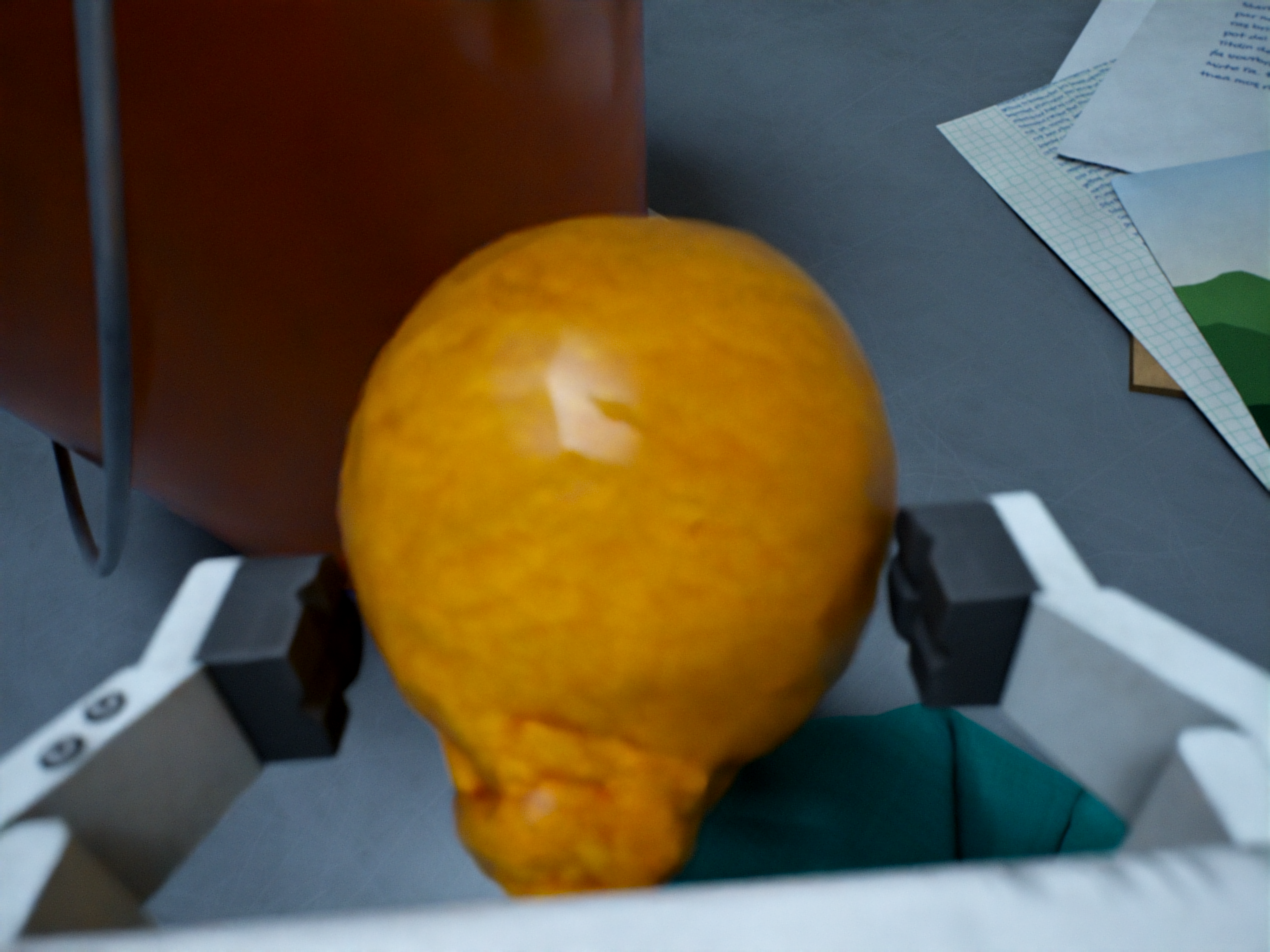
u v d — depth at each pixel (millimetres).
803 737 237
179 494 224
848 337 93
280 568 92
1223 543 261
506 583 78
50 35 110
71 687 292
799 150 390
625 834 85
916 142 382
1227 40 381
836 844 227
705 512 77
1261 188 329
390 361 90
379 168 149
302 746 92
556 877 85
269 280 156
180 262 146
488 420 79
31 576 320
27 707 290
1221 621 249
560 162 183
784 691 87
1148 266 319
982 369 310
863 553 89
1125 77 377
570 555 77
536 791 84
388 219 158
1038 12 421
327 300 165
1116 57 388
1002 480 284
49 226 134
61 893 66
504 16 148
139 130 124
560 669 79
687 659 79
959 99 394
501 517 78
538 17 155
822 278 345
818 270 348
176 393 176
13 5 106
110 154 100
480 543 79
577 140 185
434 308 89
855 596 90
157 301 152
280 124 133
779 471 80
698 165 395
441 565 80
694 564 77
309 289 161
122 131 124
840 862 226
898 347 320
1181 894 51
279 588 90
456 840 246
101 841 77
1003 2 430
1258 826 61
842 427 85
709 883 229
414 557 82
